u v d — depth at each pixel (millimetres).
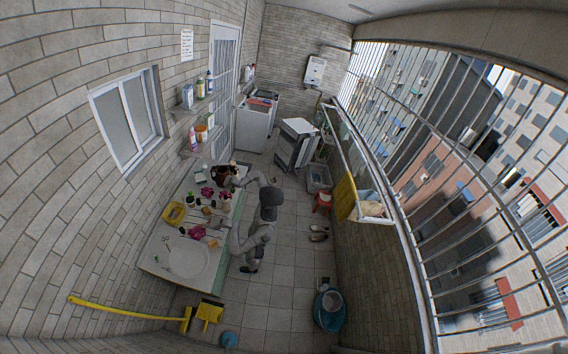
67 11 152
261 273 1639
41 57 149
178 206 1137
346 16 1955
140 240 797
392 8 1023
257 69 3178
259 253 1163
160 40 605
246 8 1509
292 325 1252
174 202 1102
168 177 1067
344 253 1719
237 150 3161
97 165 467
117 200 603
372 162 1663
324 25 2408
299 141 2403
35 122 192
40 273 186
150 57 593
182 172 1273
